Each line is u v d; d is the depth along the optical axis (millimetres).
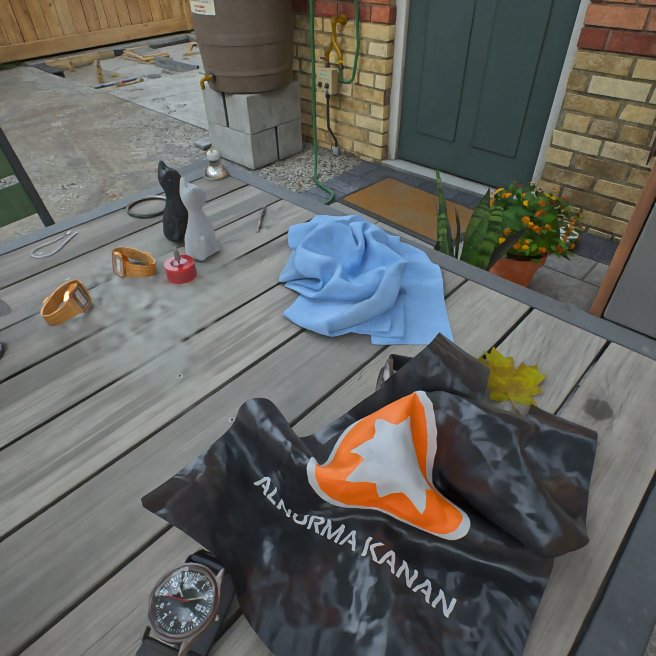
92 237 750
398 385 421
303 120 3043
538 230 1525
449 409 386
